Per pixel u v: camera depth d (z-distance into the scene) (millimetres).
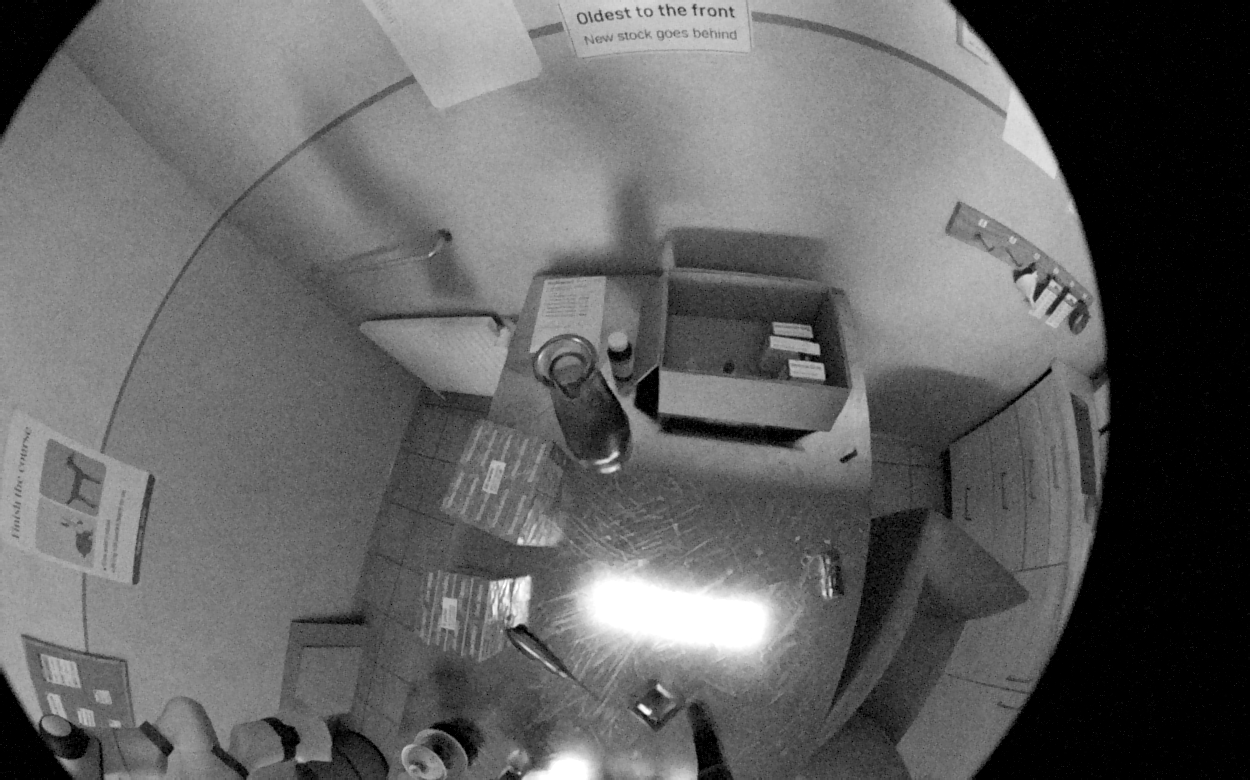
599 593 491
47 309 277
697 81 308
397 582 1566
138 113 299
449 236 774
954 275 298
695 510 492
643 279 704
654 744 344
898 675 353
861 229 383
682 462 530
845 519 382
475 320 1049
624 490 547
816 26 136
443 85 408
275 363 1115
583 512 556
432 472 1761
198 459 844
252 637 963
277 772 809
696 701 358
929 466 837
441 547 1570
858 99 194
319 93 414
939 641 318
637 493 537
